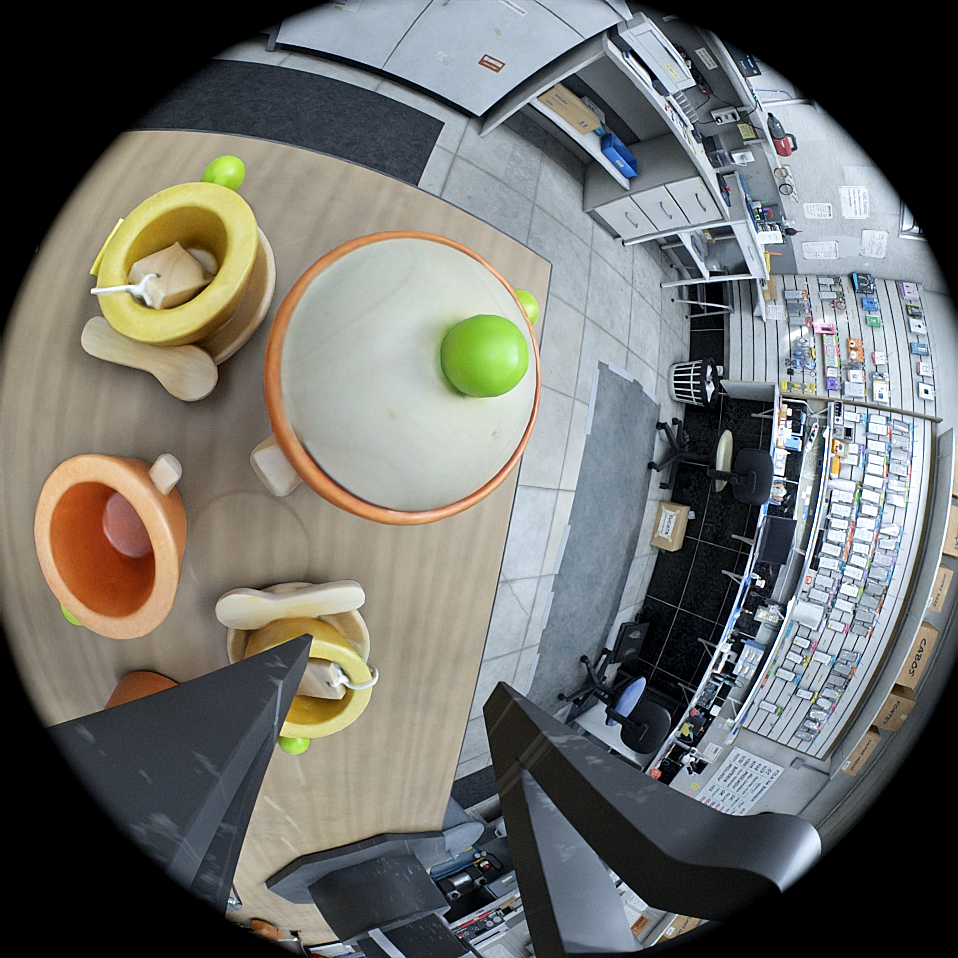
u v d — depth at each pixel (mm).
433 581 166
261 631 99
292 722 92
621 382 1779
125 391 68
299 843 128
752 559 1663
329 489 64
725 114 572
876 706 700
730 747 1640
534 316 96
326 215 98
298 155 80
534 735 52
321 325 50
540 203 1210
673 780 1920
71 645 52
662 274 1978
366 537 140
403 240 59
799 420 1553
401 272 52
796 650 1464
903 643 707
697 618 2192
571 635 1958
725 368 2141
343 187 98
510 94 780
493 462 75
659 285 1959
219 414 95
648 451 2113
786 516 1720
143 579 66
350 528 135
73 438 55
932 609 548
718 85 434
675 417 2286
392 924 94
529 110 987
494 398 63
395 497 68
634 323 1794
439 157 884
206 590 99
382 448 58
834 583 1334
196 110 287
